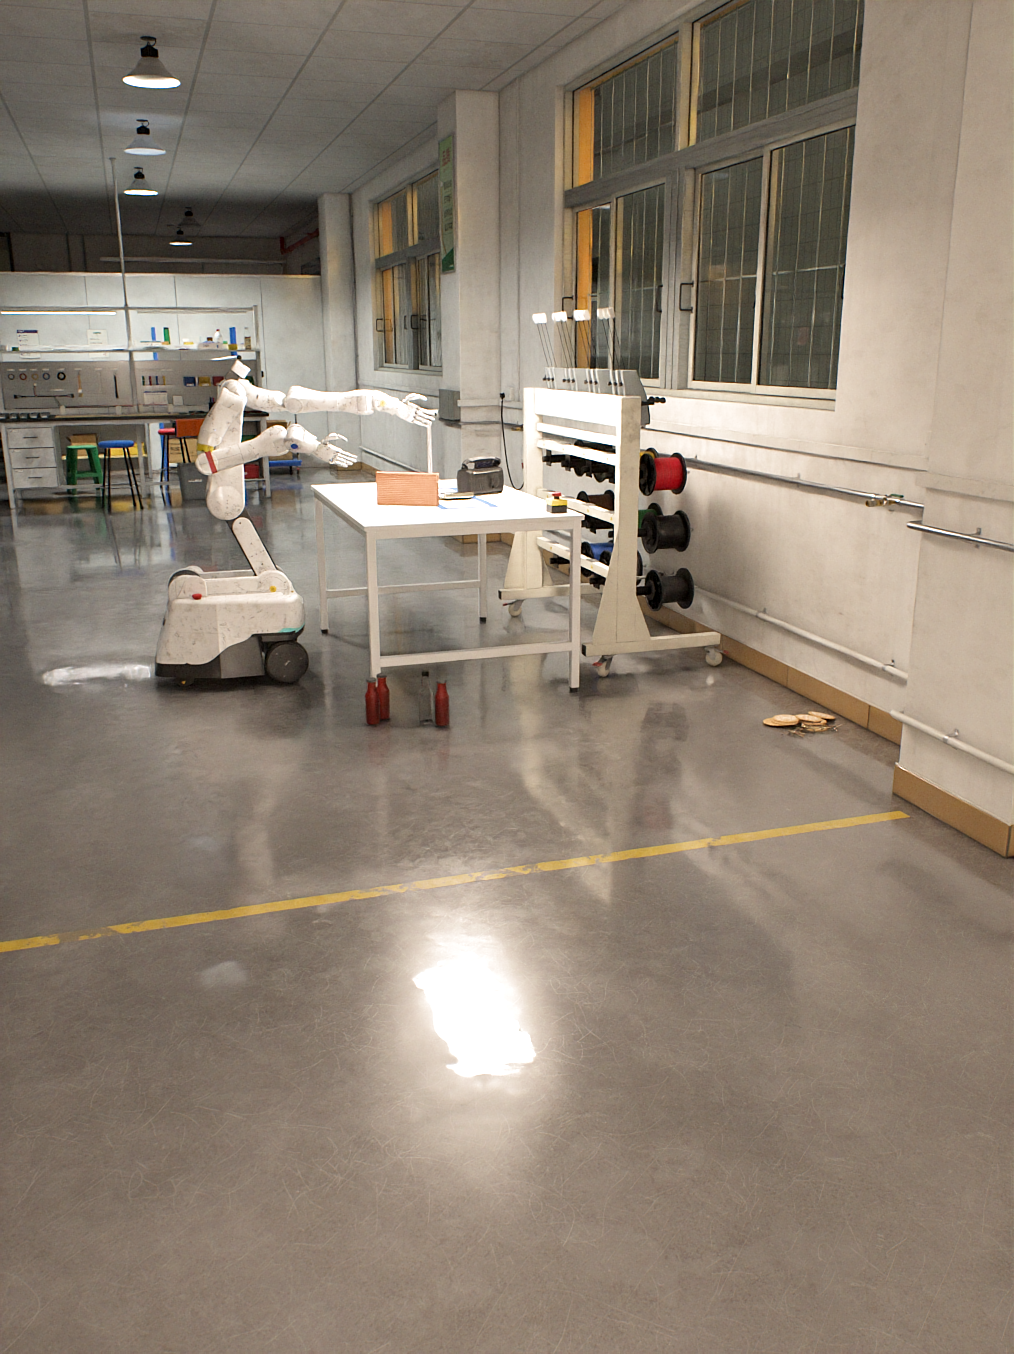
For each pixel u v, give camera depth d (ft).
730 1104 7.144
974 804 10.888
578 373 17.280
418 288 34.758
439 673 16.603
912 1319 5.562
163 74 20.434
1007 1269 5.859
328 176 37.330
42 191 40.490
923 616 11.372
